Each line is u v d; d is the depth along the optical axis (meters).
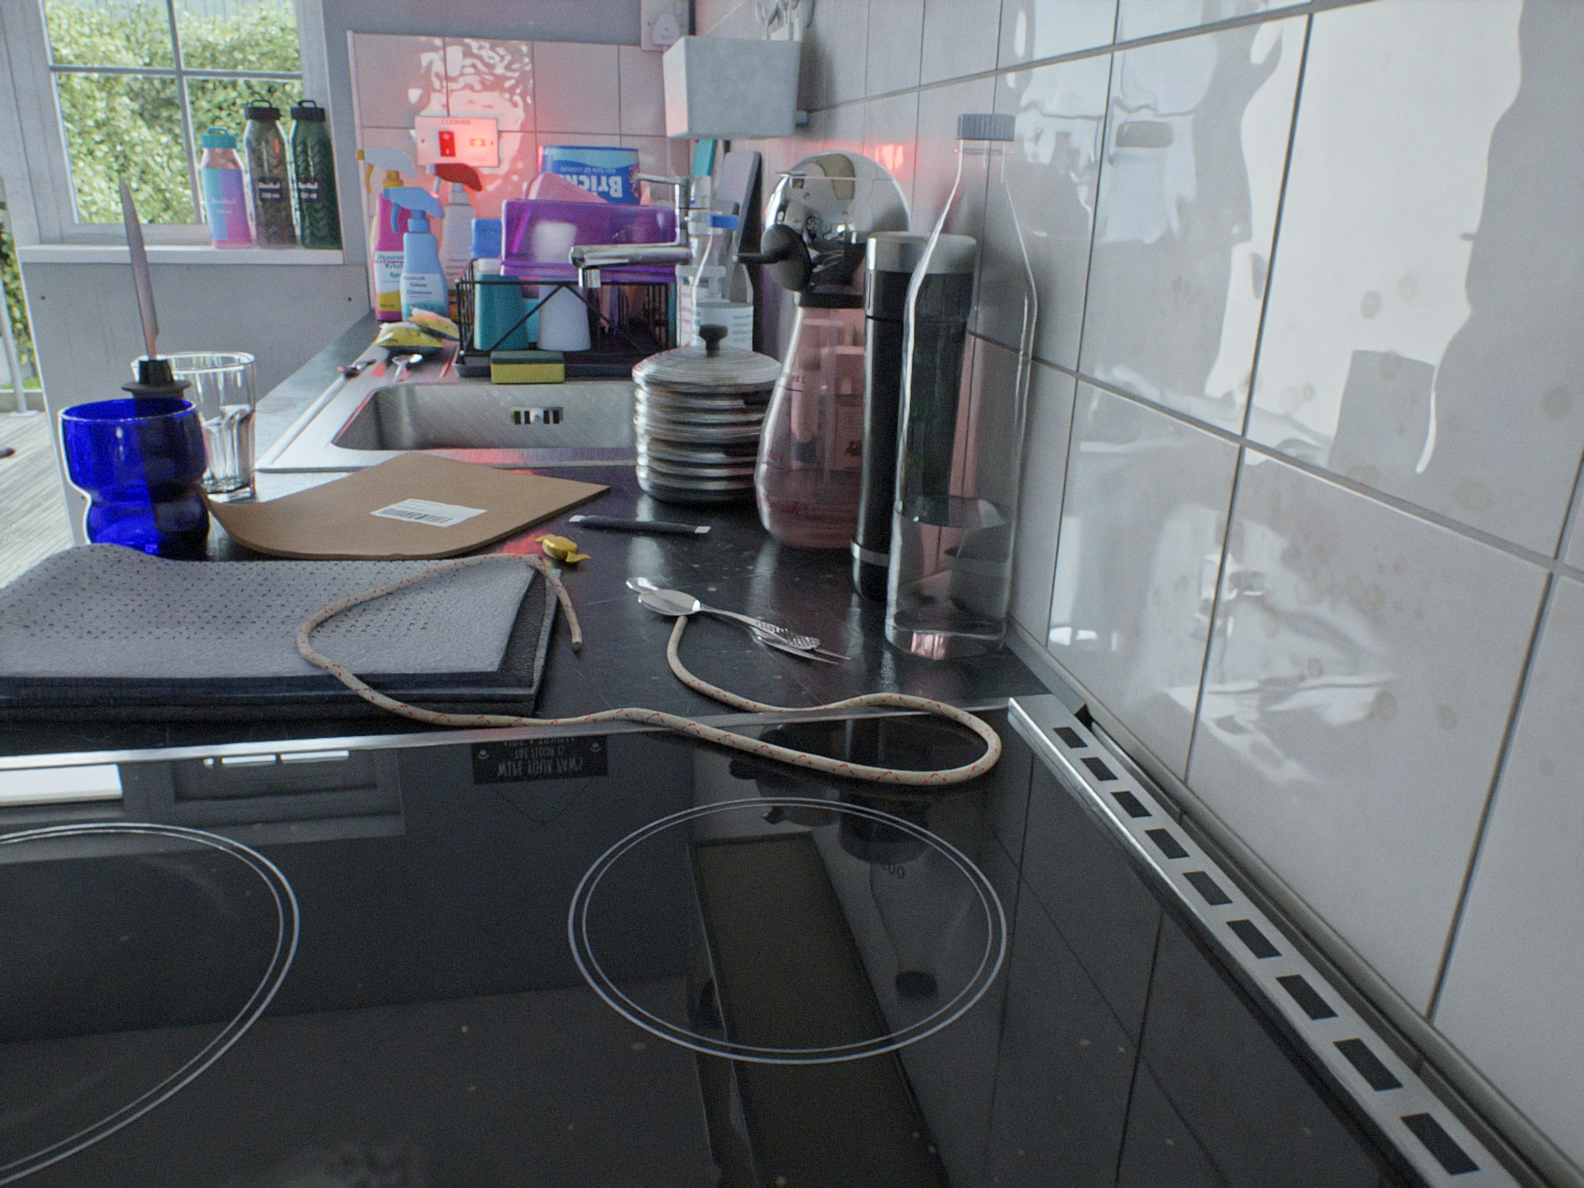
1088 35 0.563
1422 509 0.358
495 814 0.460
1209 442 0.474
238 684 0.558
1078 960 0.384
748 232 1.563
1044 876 0.431
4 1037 0.334
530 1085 0.324
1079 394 0.591
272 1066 0.328
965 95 0.733
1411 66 0.352
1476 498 0.336
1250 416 0.445
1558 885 0.312
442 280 1.914
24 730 0.545
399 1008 0.352
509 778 0.488
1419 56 0.349
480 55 2.054
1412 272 0.357
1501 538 0.328
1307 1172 0.303
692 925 0.396
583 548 0.833
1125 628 0.553
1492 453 0.329
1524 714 0.321
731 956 0.381
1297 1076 0.336
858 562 0.751
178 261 2.064
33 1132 0.302
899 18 0.861
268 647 0.591
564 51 2.079
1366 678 0.386
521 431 1.469
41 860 0.419
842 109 1.038
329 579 0.694
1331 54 0.388
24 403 5.412
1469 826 0.343
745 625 0.692
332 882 0.413
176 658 0.574
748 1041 0.344
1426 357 0.353
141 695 0.555
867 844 0.448
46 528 3.790
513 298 1.508
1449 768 0.350
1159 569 0.519
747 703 0.587
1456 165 0.337
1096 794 0.476
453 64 2.050
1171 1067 0.339
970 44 0.719
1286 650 0.429
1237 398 0.453
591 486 0.980
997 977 0.375
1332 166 0.391
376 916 0.395
